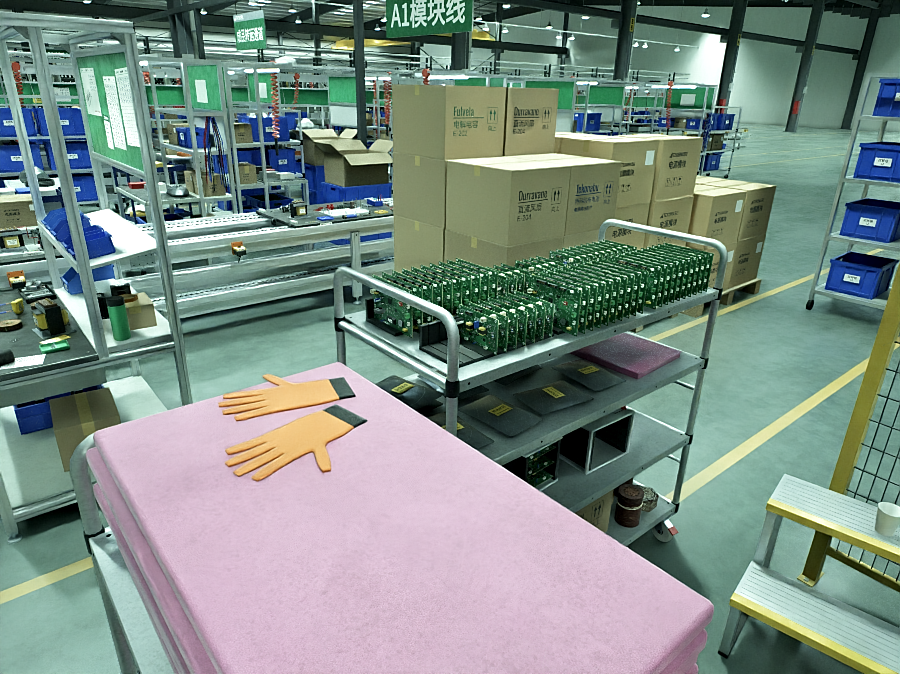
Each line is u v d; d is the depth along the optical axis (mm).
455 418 1500
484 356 1588
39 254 3888
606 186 3829
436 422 1781
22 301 2920
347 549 729
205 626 622
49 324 2642
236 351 4394
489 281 1879
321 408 1047
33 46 2079
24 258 3803
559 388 2004
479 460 911
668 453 2366
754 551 2584
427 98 3661
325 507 801
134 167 2611
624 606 658
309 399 1068
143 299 2810
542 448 2015
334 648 600
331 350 4451
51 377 2428
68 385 2560
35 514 2549
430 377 1518
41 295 3072
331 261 5868
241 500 810
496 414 1825
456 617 639
